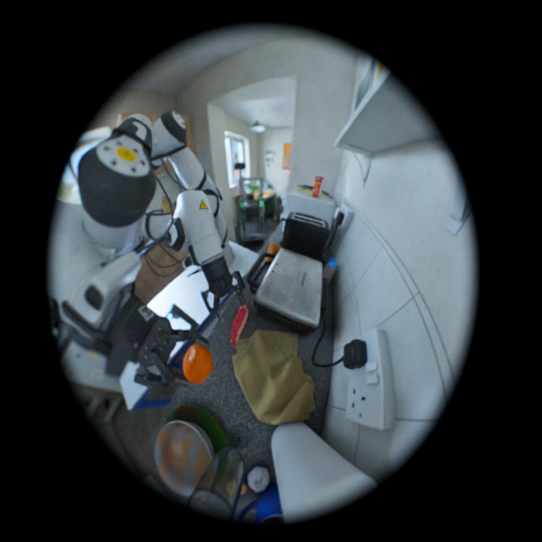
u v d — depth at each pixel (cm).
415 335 7.2
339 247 50.5
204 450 11.8
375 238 22.0
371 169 24.0
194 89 46.7
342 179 59.3
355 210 36.2
